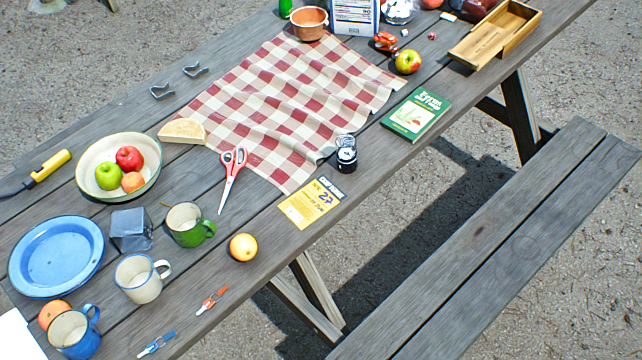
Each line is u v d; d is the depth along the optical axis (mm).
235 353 2028
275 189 1507
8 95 2925
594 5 3046
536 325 2017
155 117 1696
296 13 1850
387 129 1607
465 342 1546
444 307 1610
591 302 2054
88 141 1656
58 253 1419
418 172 2456
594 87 2687
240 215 1465
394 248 2240
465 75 1716
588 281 2104
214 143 1617
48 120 2796
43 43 3163
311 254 2249
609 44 2857
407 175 2450
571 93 2671
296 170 1539
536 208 1815
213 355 2029
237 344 2048
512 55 1755
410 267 2186
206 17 3206
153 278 1299
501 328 2019
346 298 2127
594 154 1897
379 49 1812
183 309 1317
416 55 1689
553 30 1812
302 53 1821
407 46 1812
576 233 2227
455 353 1529
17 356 1431
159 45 3081
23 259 1402
